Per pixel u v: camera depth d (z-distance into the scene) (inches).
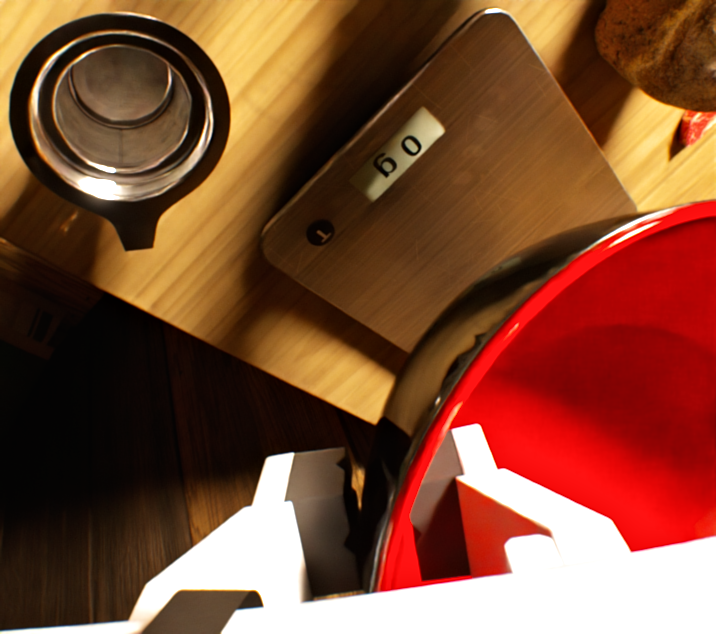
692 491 5.56
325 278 15.10
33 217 12.45
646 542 5.57
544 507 3.04
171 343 38.71
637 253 4.84
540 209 16.36
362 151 13.47
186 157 10.93
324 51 12.67
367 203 14.29
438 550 3.62
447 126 13.87
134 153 11.20
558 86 14.34
